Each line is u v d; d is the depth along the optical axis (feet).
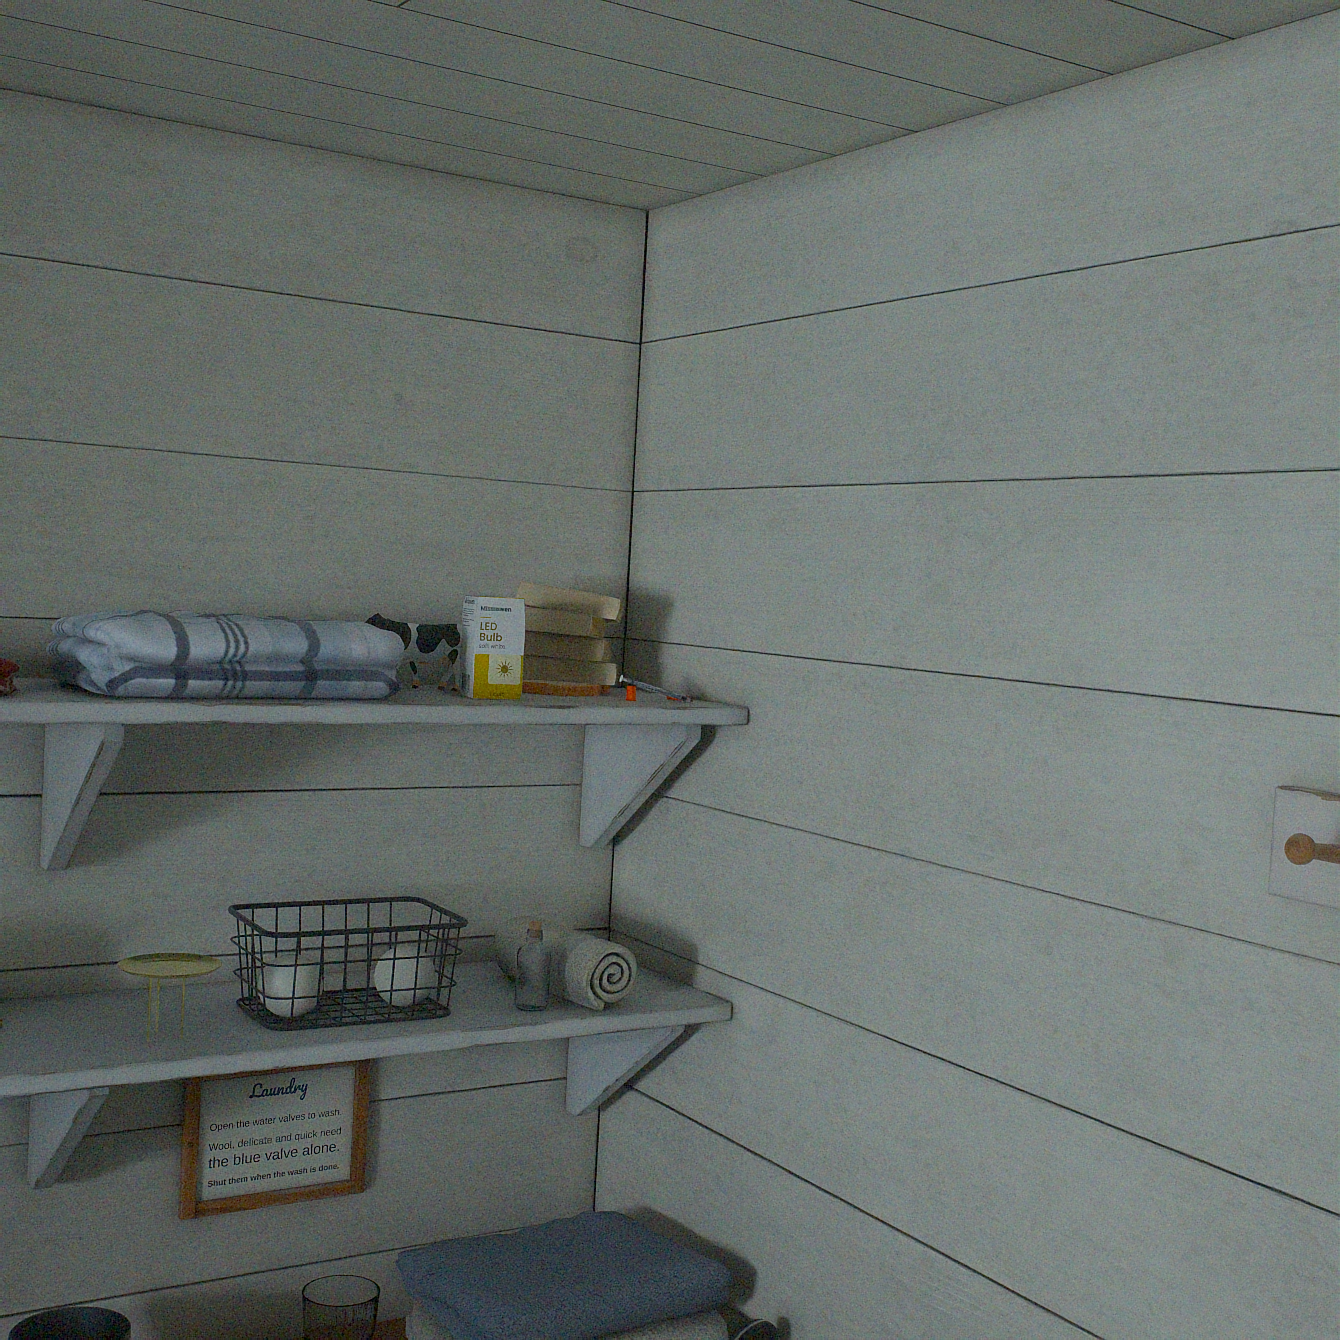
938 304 6.000
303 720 5.912
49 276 6.336
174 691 5.762
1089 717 5.359
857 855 6.305
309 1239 7.131
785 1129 6.643
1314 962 4.655
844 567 6.414
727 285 7.109
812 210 6.630
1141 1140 5.156
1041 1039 5.504
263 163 6.729
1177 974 5.047
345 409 6.968
